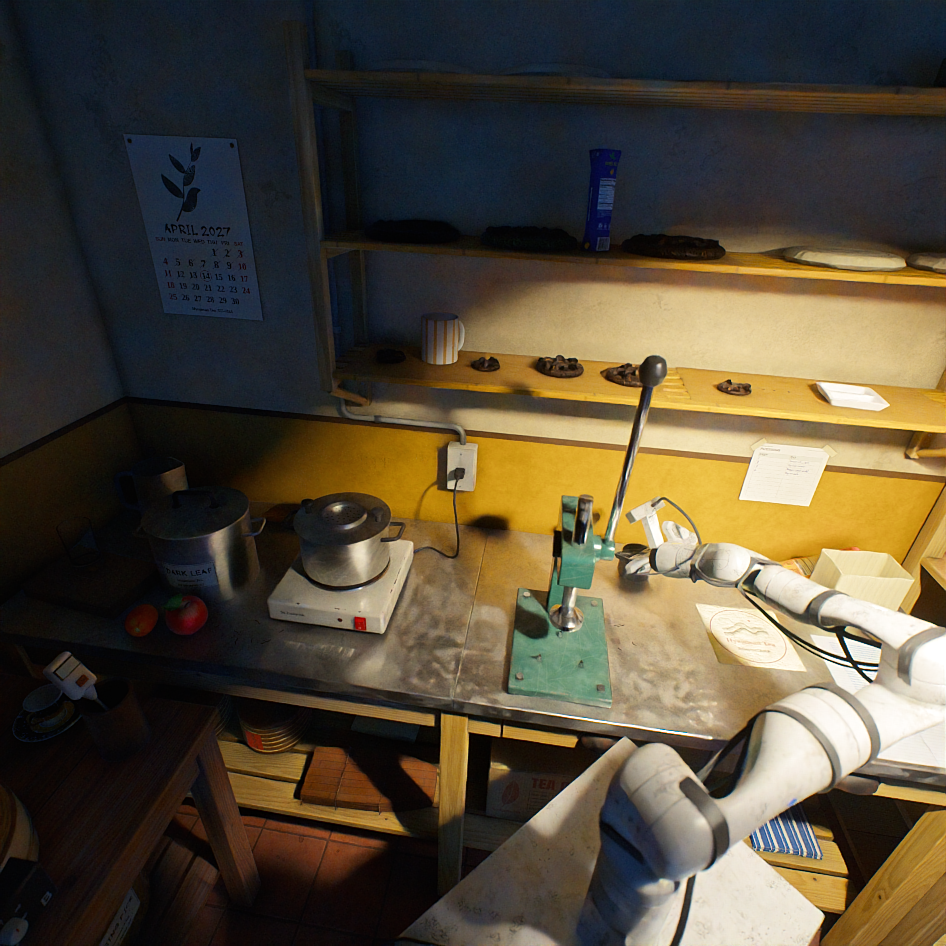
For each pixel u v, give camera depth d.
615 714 1.008
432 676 1.066
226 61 1.072
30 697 1.035
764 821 0.551
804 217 1.061
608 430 1.334
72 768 0.976
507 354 1.255
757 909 0.730
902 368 1.169
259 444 1.500
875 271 0.909
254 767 1.551
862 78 0.949
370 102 1.071
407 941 0.684
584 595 1.292
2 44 1.071
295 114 0.879
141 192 1.214
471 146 1.083
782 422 1.263
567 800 0.848
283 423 1.456
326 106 0.994
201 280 1.293
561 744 1.082
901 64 0.933
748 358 1.204
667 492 1.392
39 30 1.092
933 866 1.084
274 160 1.146
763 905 0.735
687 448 1.327
